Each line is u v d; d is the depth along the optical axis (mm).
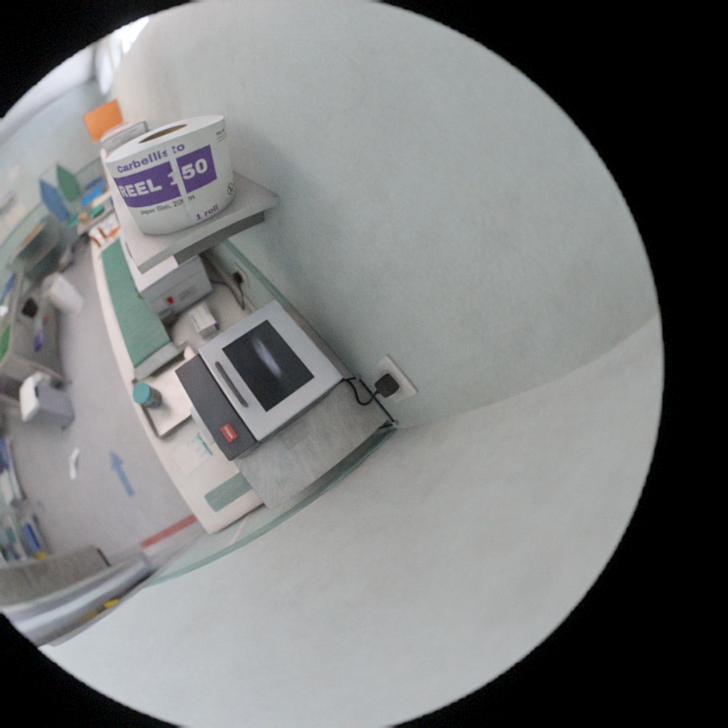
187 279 857
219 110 242
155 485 1503
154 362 851
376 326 355
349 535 216
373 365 435
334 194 243
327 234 311
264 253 539
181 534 1375
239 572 269
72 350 1904
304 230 349
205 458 783
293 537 310
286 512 458
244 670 56
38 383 1284
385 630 62
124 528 1344
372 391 502
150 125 508
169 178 212
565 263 69
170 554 1301
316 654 62
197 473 764
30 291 2321
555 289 89
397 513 192
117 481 1489
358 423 497
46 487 1363
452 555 89
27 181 957
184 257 382
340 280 362
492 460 139
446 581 72
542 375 132
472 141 74
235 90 179
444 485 172
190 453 787
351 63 71
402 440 398
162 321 927
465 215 131
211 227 309
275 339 417
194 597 224
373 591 106
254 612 143
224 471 769
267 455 475
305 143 206
